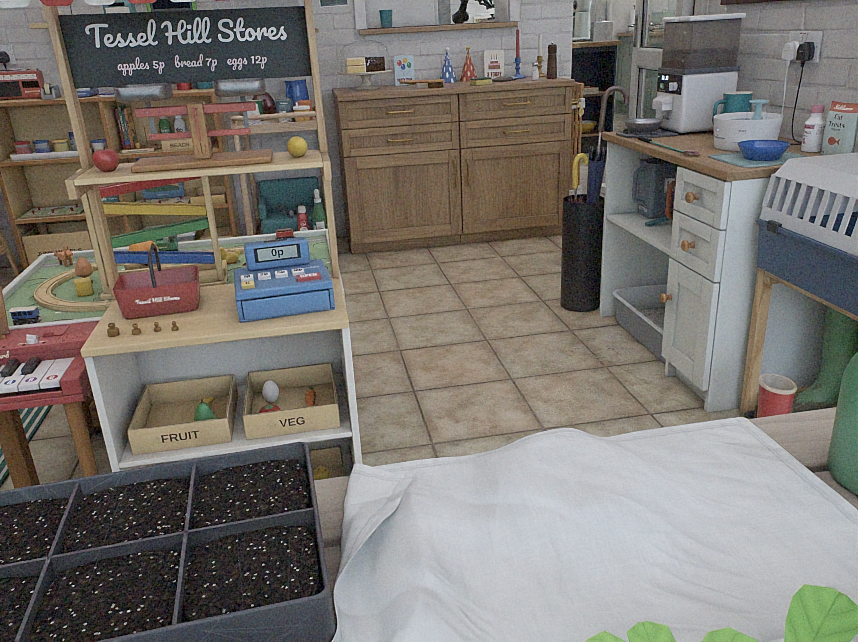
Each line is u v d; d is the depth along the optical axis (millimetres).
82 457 1569
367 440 2108
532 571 440
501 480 500
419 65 3930
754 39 2431
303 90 3705
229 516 432
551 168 3825
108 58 1508
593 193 2843
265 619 353
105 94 3450
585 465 509
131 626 356
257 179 3994
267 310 1499
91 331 1641
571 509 462
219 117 3628
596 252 2865
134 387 1709
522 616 409
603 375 2418
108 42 1498
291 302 1507
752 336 2043
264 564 391
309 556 396
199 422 1544
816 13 2140
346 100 3492
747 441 561
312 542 407
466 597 413
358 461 1621
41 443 2185
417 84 3631
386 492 516
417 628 372
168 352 1764
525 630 399
